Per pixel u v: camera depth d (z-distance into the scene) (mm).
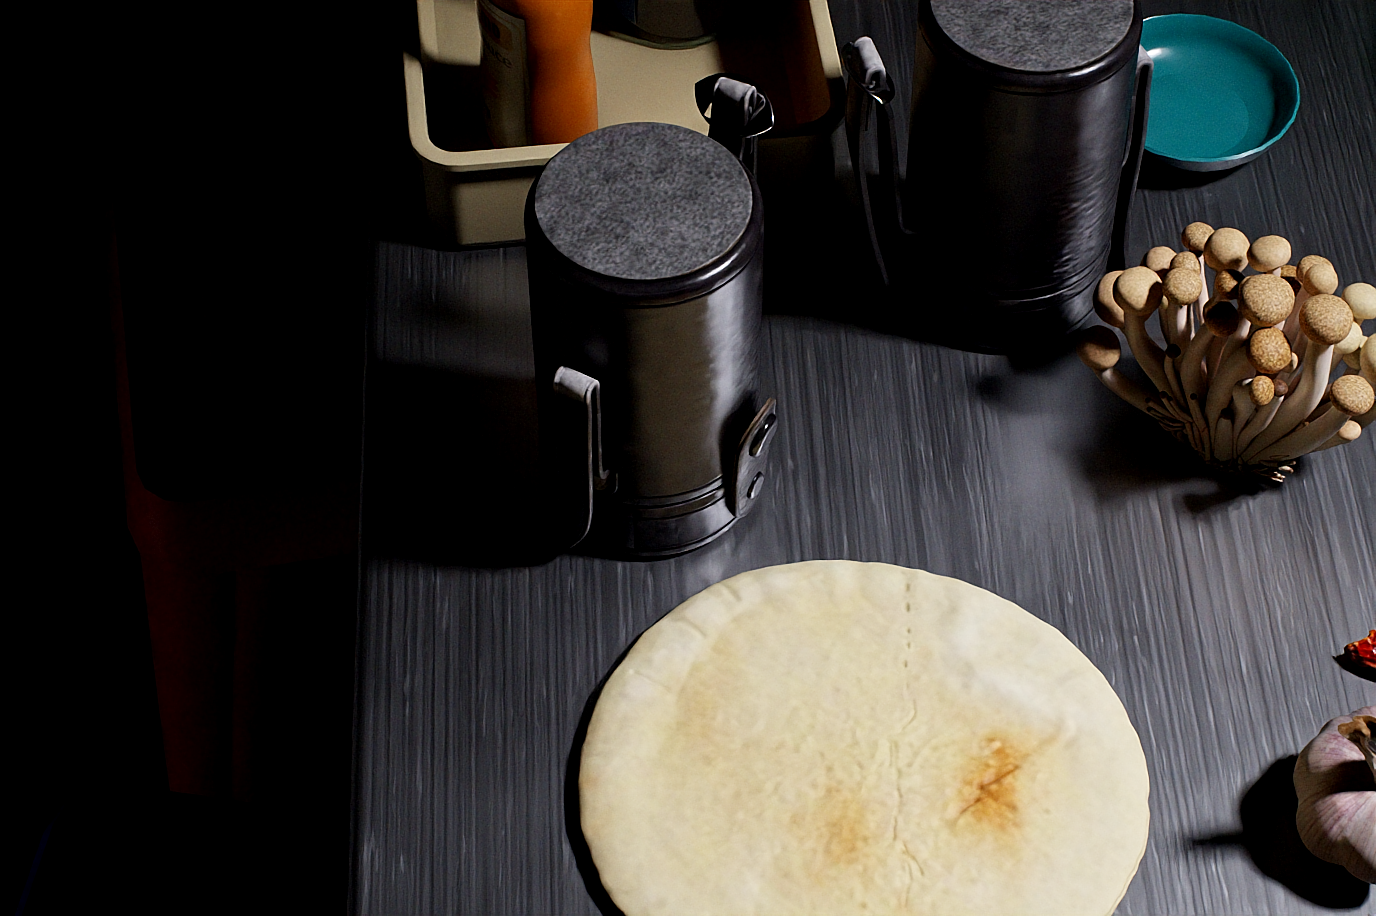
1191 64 1125
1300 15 1153
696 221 897
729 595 964
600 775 920
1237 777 930
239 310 1460
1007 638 954
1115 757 924
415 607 973
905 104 1121
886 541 990
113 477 1970
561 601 974
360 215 1502
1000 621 957
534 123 1068
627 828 908
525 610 972
